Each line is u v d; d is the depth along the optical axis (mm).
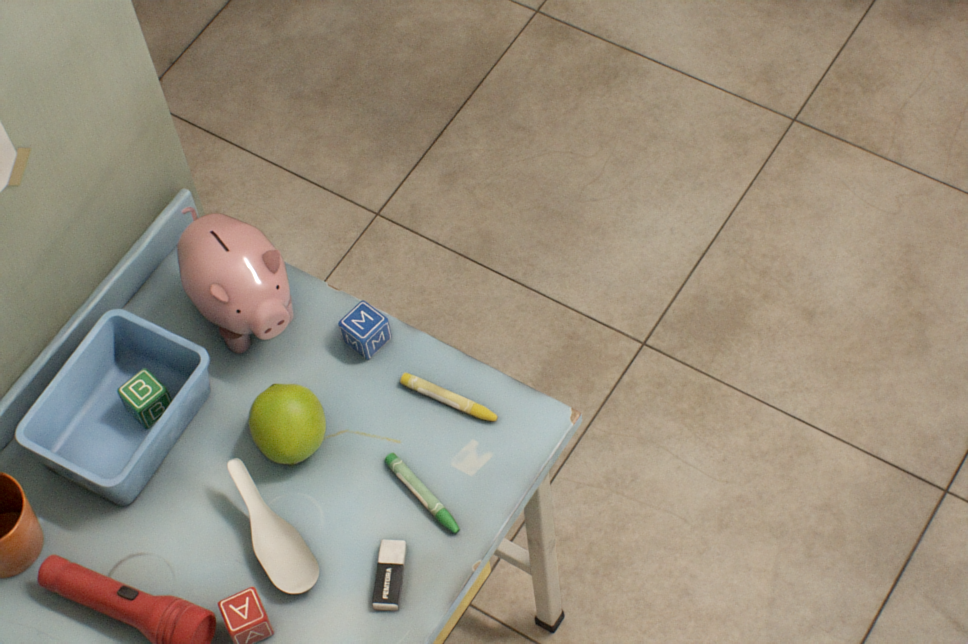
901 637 1959
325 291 1710
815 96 2371
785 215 2272
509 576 2037
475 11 2502
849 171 2301
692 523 2053
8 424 1632
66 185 1581
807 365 2152
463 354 1659
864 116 2346
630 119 2376
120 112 1605
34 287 1606
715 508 2061
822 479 2069
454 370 1650
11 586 1570
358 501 1586
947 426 2093
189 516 1592
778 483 2071
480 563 1545
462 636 2002
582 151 2354
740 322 2193
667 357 2175
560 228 2291
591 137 2366
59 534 1593
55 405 1616
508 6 2502
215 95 2460
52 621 1548
